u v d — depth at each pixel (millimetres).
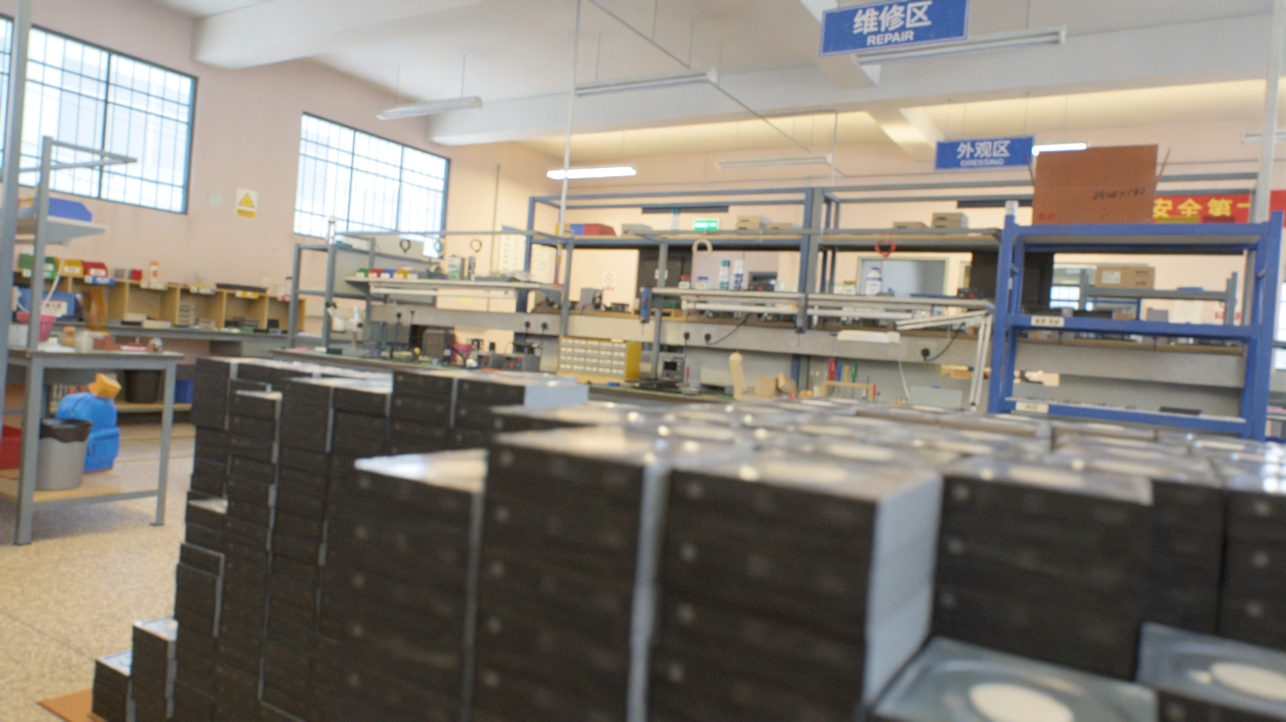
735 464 608
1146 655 628
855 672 492
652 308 4815
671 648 557
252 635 1610
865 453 719
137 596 2723
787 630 514
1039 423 1373
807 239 4263
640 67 7264
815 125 8653
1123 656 570
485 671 626
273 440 1599
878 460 693
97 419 4582
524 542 607
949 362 3781
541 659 596
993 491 617
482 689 628
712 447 684
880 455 716
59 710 1917
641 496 555
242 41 6564
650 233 4218
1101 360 3464
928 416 1331
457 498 641
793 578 510
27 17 3133
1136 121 7683
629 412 952
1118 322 3082
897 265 10973
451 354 5078
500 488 621
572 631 583
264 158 7588
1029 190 8311
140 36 6603
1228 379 3234
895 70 6503
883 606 514
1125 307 10907
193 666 1711
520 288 4982
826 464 645
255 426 1629
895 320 4090
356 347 5812
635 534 557
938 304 3631
